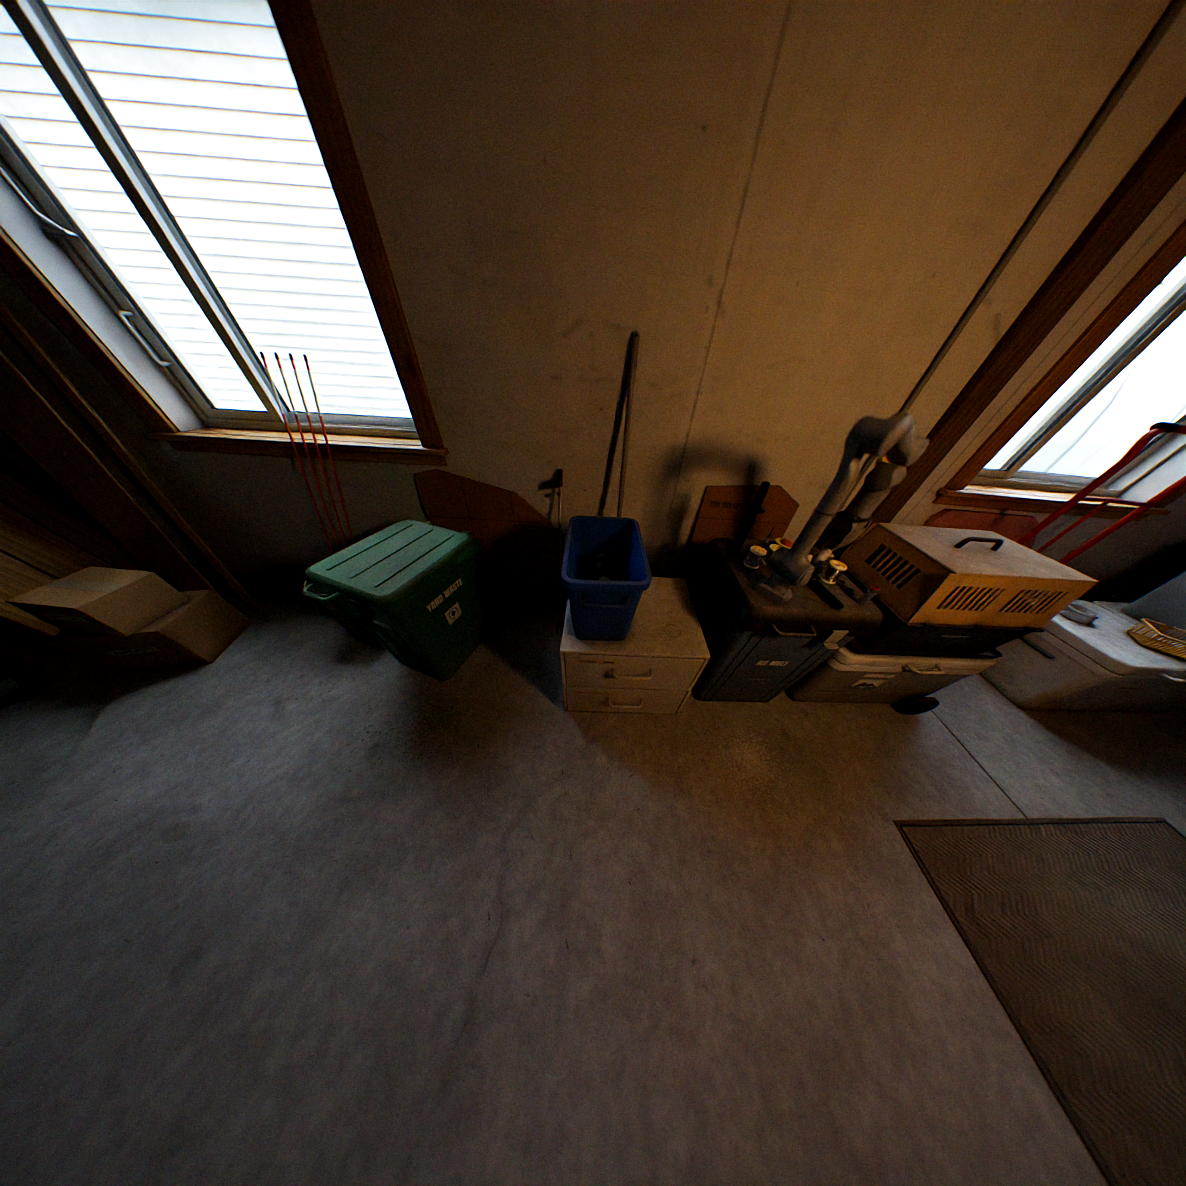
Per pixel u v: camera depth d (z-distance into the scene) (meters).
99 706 1.041
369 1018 0.597
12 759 0.892
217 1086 0.525
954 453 1.100
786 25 0.534
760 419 1.031
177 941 0.651
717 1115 0.541
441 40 0.547
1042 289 0.770
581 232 0.726
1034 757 1.144
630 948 0.703
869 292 0.794
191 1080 0.526
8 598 0.994
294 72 0.561
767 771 1.050
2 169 0.698
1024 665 1.309
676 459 1.137
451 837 0.845
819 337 0.867
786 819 0.937
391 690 1.190
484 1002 0.626
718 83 0.578
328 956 0.656
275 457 1.133
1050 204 0.676
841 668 1.038
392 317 0.830
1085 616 1.197
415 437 1.170
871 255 0.745
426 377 0.949
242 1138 0.490
